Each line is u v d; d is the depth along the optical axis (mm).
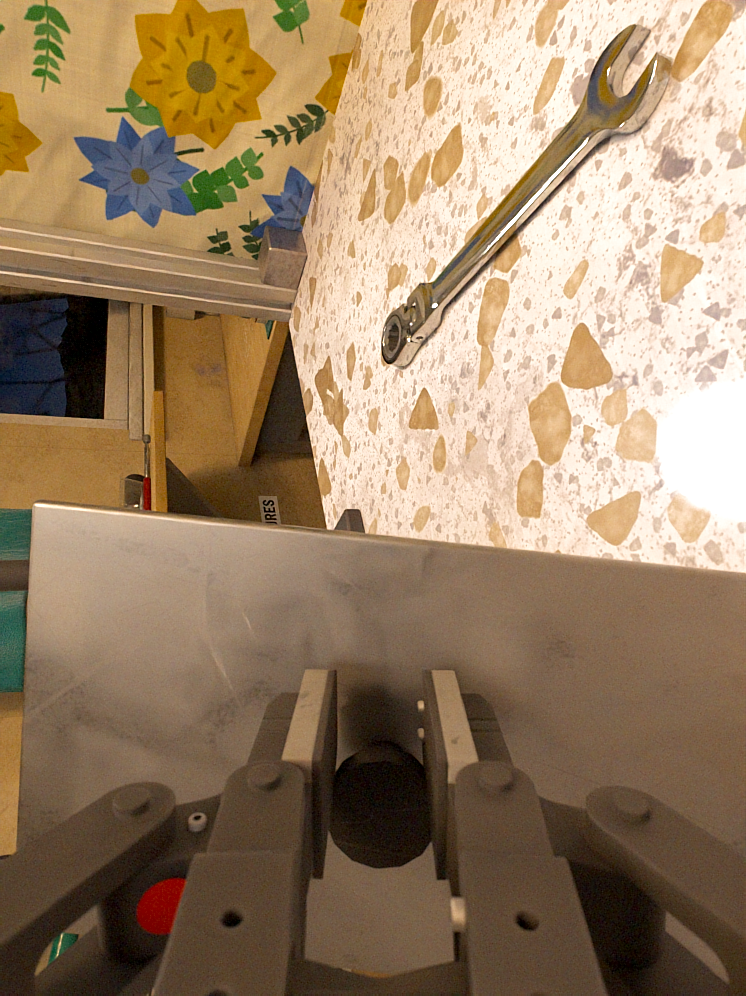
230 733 150
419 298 334
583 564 143
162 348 1504
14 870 77
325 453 507
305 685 128
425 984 65
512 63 277
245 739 150
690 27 190
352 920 153
